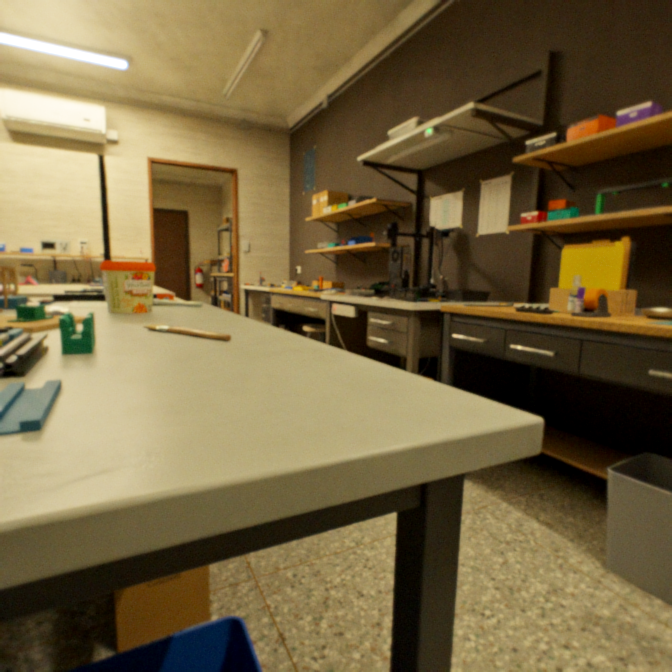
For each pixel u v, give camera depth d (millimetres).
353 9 2910
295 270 5023
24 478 179
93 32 3253
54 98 3858
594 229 1853
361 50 3416
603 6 1814
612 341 1231
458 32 2564
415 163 2762
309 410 279
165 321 793
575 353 1323
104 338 570
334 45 3364
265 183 5003
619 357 1207
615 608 1142
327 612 1108
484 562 1318
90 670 597
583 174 1926
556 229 1880
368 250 3516
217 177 7957
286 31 3186
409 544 300
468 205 2560
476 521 1542
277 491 192
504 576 1257
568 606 1146
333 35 3226
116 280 921
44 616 1076
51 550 154
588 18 1872
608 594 1193
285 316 4164
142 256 4394
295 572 1256
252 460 201
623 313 1403
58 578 191
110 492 169
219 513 181
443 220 2759
